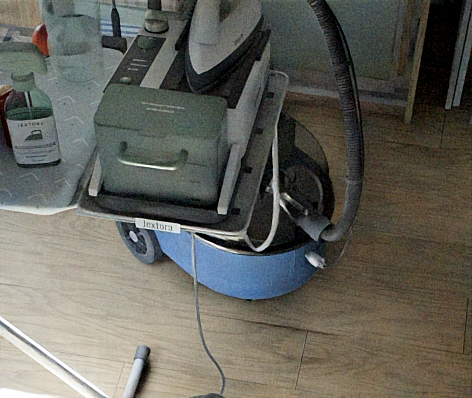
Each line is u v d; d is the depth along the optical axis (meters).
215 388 2.508
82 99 1.770
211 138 1.490
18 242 2.786
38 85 1.790
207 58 1.556
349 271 2.748
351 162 2.165
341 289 2.709
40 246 2.779
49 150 1.635
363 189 2.939
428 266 2.765
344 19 2.896
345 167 2.993
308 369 2.548
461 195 2.932
